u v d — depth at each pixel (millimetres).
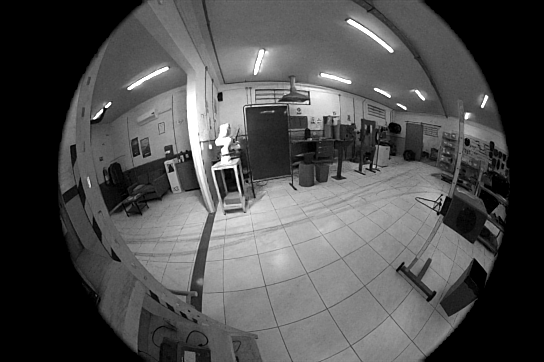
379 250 1086
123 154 2025
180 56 722
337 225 1628
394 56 1113
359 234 1396
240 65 2170
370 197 2189
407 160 4915
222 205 1944
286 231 1624
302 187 2876
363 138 3089
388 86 2677
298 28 1069
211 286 848
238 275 1014
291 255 1255
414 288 488
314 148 4322
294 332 502
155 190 2287
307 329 516
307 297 791
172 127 2599
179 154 2924
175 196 2735
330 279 925
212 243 1402
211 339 183
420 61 696
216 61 1733
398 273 732
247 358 238
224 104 3380
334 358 229
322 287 862
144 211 1941
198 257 1158
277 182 3247
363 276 862
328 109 4450
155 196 2339
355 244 1263
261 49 1620
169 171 2701
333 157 4860
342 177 3251
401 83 2100
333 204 2129
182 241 1355
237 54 1685
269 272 1064
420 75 1199
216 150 2864
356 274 906
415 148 4978
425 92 1805
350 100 4577
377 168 3786
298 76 3159
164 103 2240
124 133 1841
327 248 1289
